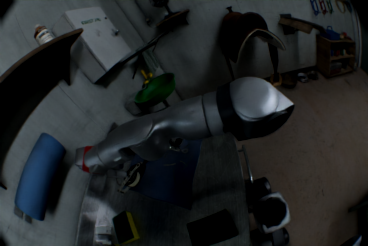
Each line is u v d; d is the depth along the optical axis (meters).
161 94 0.716
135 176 0.429
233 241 0.208
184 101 0.201
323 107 0.969
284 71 1.485
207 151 0.406
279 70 1.493
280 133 1.153
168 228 0.293
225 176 0.327
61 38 0.257
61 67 0.395
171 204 0.341
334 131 0.756
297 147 0.964
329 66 0.915
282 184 0.860
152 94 0.910
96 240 0.301
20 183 0.138
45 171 0.222
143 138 0.195
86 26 0.432
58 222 0.255
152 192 0.393
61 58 0.363
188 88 1.880
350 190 0.347
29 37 0.200
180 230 0.278
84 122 0.538
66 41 0.307
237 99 0.155
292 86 1.352
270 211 0.269
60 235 0.228
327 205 0.475
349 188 0.367
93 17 0.473
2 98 0.103
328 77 1.065
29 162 0.188
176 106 0.200
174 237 0.269
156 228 0.305
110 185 0.503
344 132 0.654
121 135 0.210
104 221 0.384
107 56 0.575
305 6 0.620
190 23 1.201
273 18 0.966
